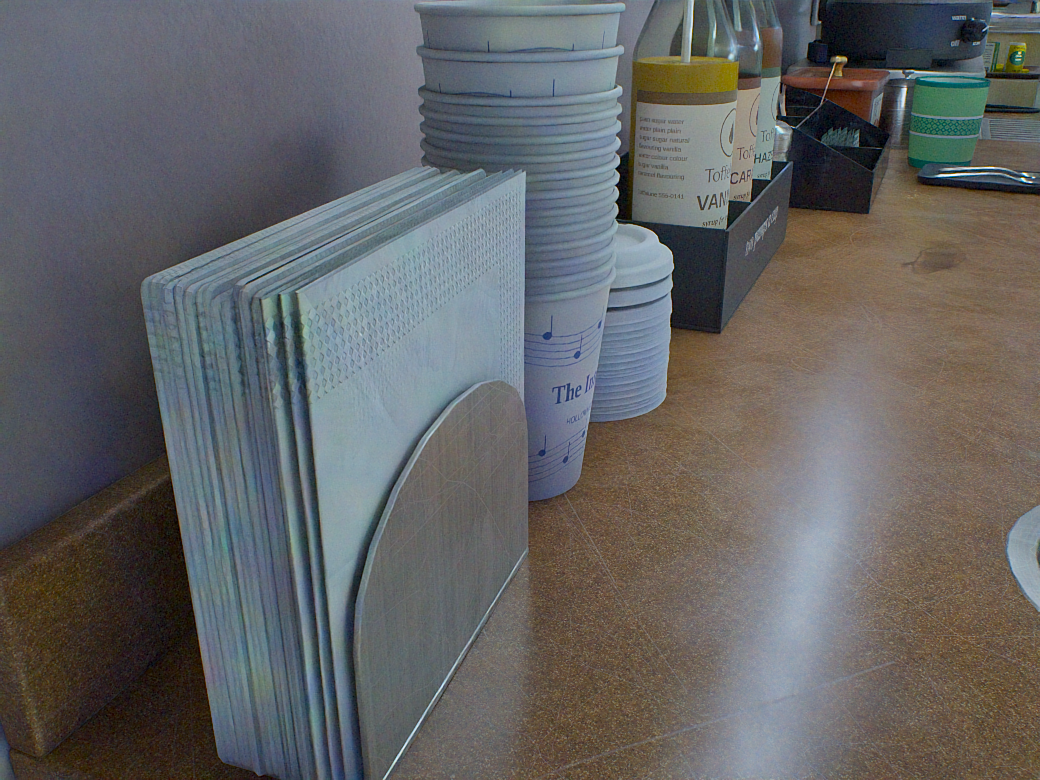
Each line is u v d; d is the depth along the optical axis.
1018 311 0.727
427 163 0.417
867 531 0.443
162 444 0.370
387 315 0.274
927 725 0.329
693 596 0.398
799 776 0.309
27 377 0.308
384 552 0.282
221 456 0.257
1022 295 0.762
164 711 0.337
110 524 0.327
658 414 0.561
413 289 0.288
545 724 0.331
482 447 0.351
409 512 0.295
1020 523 0.447
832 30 1.543
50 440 0.320
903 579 0.408
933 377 0.610
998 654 0.363
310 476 0.251
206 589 0.278
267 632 0.278
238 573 0.272
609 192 0.423
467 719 0.333
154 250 0.350
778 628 0.378
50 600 0.308
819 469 0.498
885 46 1.472
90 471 0.338
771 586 0.404
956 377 0.610
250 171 0.393
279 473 0.251
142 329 0.351
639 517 0.455
